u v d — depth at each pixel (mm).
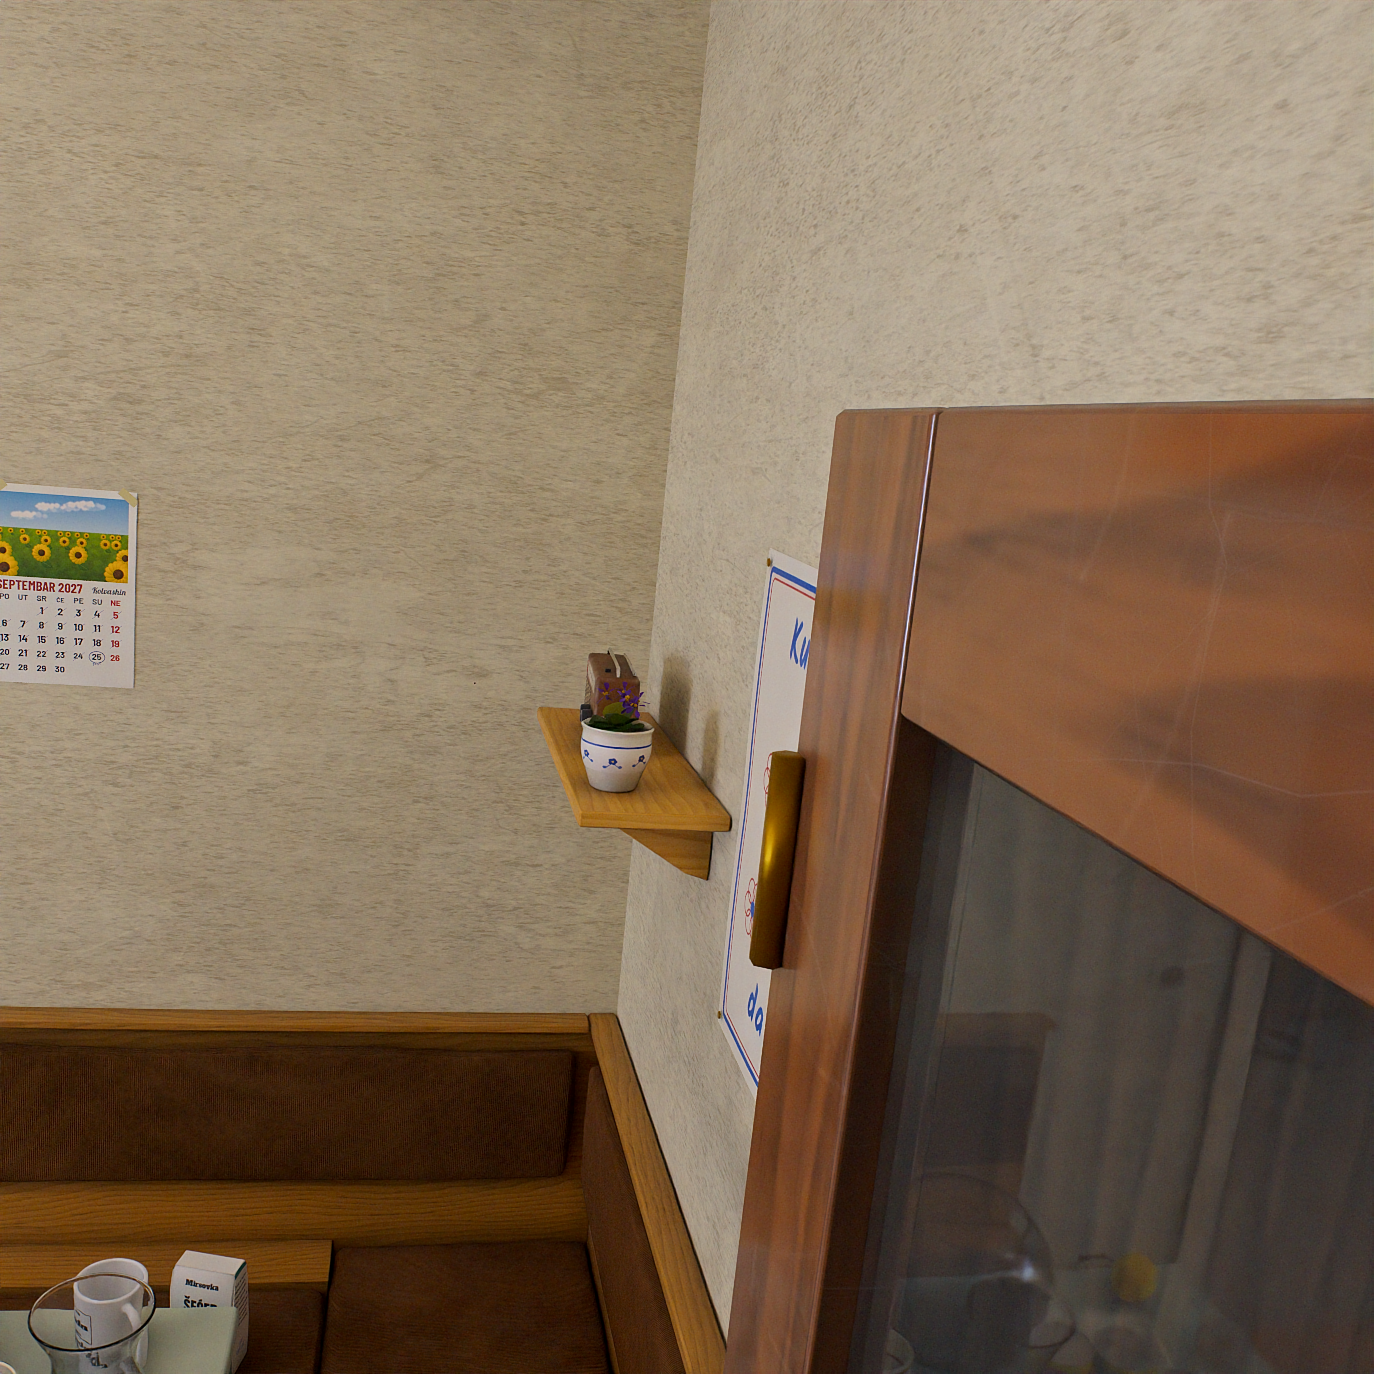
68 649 1893
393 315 1890
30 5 1711
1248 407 123
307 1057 2036
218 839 1997
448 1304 2016
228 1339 1488
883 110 1118
